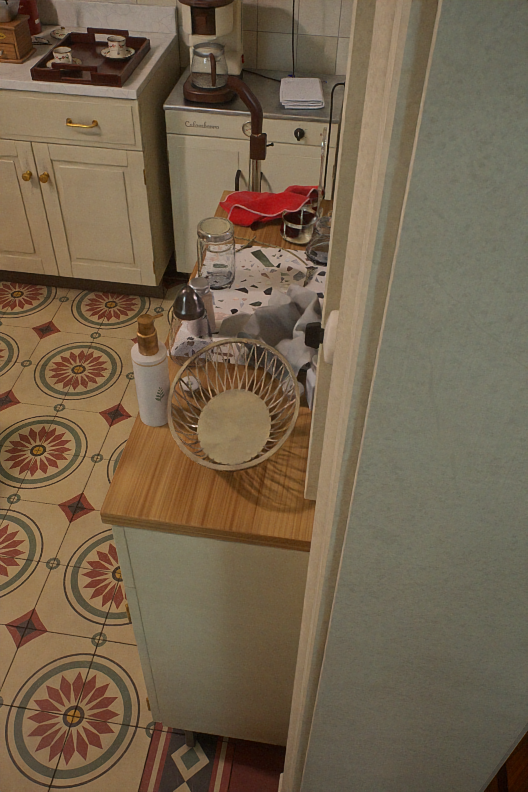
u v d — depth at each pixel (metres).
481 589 0.675
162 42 2.585
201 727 1.588
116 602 1.947
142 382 1.123
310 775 1.085
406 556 0.656
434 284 0.450
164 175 2.724
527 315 0.456
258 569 1.106
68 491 2.216
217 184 2.612
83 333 2.768
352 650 0.795
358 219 0.500
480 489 0.577
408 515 0.614
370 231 0.447
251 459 1.124
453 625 0.727
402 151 0.405
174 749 1.677
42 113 2.375
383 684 0.840
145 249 2.695
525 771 1.658
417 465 0.569
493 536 0.617
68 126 2.393
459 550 0.638
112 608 1.934
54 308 2.878
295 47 2.651
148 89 2.393
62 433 2.390
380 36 0.418
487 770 0.970
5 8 2.297
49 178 2.546
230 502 1.082
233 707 1.485
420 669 0.801
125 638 1.873
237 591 1.161
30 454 2.321
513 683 0.791
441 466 0.565
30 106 2.365
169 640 1.318
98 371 2.614
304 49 2.651
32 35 2.608
